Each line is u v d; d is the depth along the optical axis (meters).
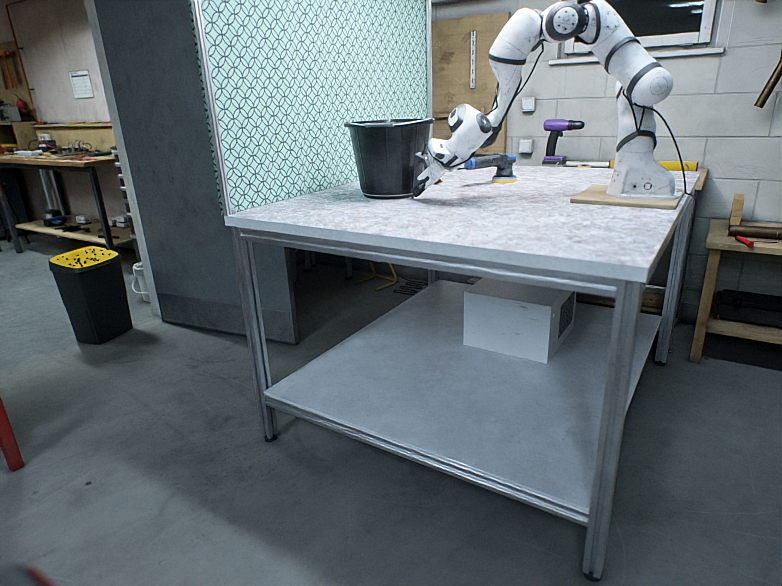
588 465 1.502
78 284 2.818
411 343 2.287
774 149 2.450
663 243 1.268
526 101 2.940
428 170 1.749
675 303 2.364
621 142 1.657
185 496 1.786
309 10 1.931
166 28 2.486
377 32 2.299
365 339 2.344
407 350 2.226
